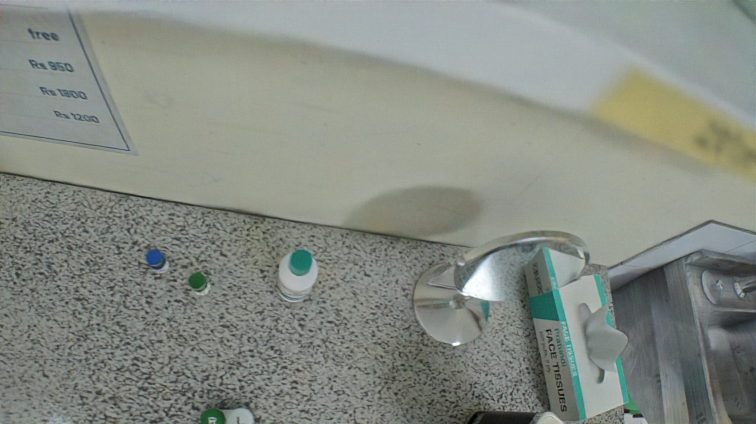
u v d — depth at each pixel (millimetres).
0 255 416
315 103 326
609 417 515
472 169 403
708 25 86
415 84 298
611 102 66
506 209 480
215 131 370
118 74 297
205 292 463
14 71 284
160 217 500
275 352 461
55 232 452
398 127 349
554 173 396
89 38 259
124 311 436
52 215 460
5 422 338
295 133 367
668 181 386
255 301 483
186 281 473
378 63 281
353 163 409
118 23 248
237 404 423
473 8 53
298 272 401
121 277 453
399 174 422
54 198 471
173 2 54
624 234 527
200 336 448
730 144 71
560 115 313
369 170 419
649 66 58
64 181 487
